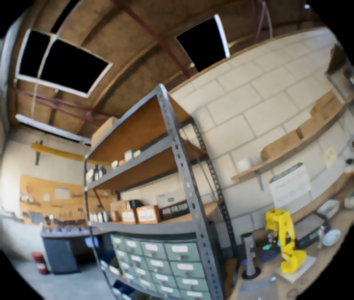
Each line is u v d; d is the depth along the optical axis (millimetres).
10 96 695
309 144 423
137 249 442
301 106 483
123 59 1726
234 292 151
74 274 766
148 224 455
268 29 1252
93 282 742
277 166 552
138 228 467
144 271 377
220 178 760
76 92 1872
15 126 1186
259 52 732
